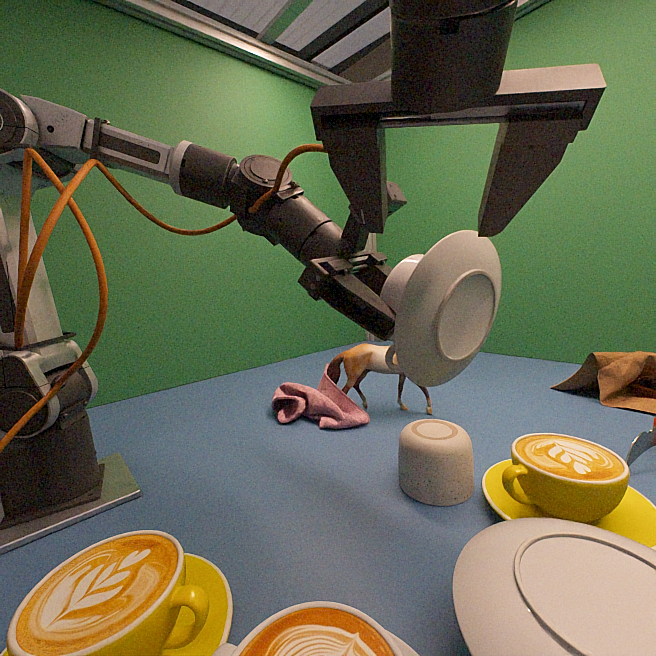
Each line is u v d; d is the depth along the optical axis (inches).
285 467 18.18
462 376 31.55
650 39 26.37
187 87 32.74
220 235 35.92
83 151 14.05
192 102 33.14
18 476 14.79
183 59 32.33
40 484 15.16
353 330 50.01
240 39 34.43
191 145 14.43
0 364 13.87
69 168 15.13
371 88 7.90
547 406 23.77
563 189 31.92
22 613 8.06
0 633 10.18
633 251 28.90
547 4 30.79
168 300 33.01
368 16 76.28
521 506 13.49
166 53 31.35
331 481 16.67
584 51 29.37
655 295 28.28
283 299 41.65
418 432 15.49
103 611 7.97
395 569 11.50
